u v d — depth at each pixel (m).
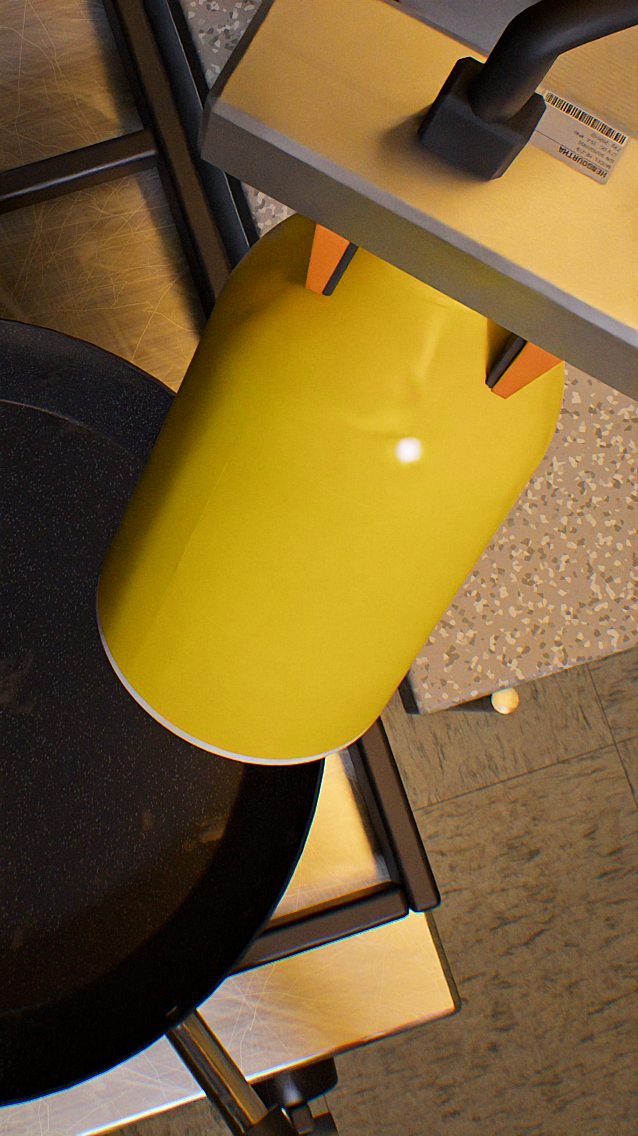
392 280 0.433
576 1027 1.633
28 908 0.759
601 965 1.642
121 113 0.869
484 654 0.794
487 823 1.663
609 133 0.268
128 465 0.792
